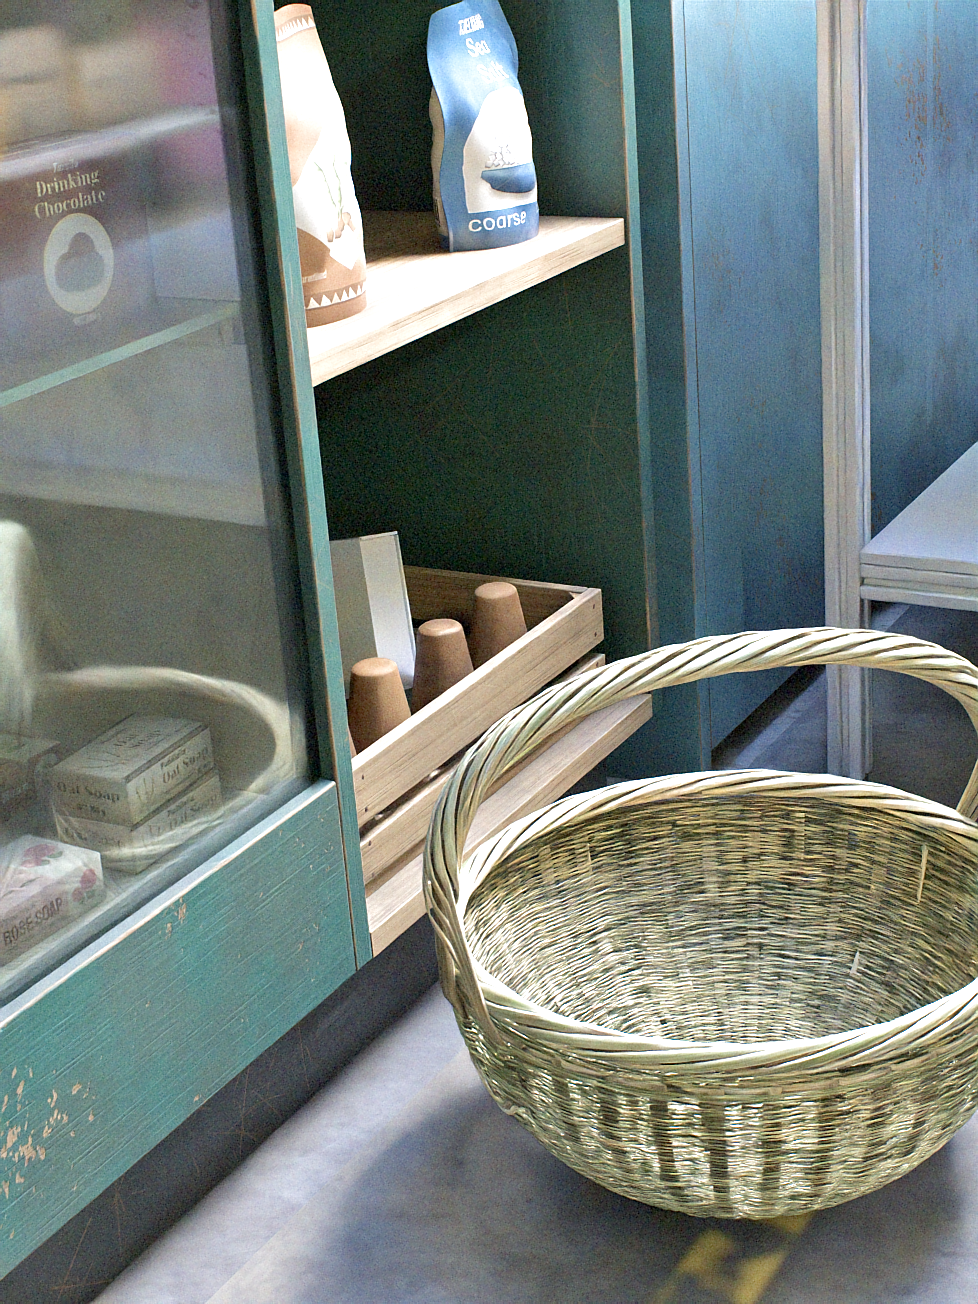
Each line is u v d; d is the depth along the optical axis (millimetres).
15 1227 1166
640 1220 1334
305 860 1368
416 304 1421
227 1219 1365
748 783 1475
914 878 1443
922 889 1440
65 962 1192
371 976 1534
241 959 1320
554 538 1783
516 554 1808
